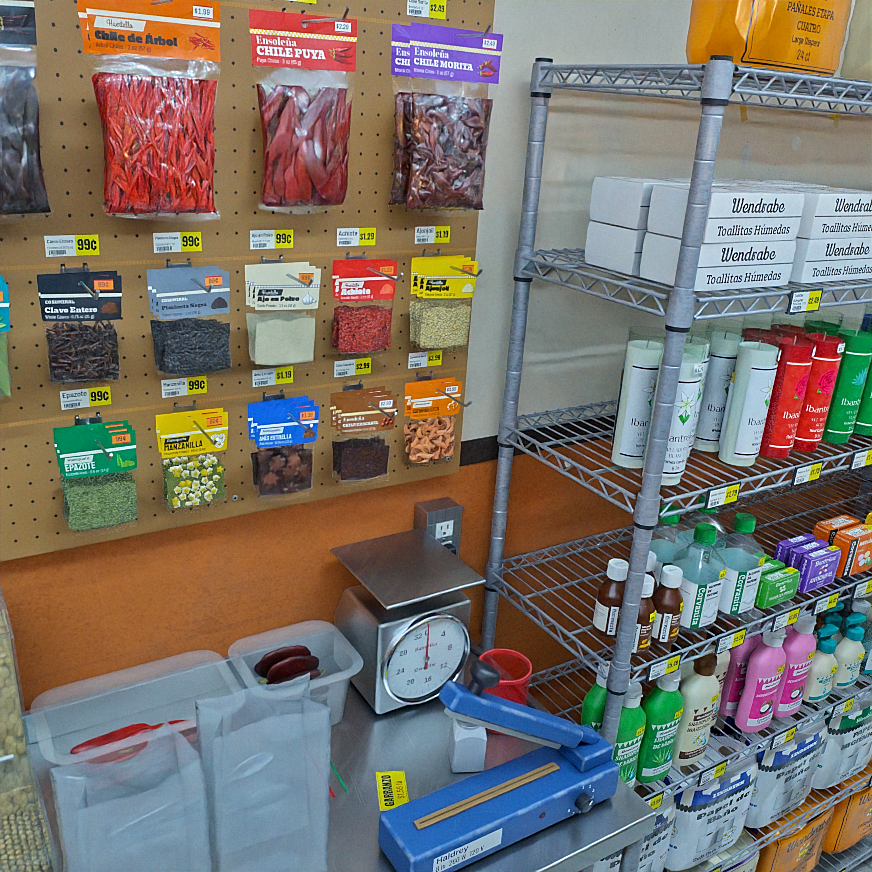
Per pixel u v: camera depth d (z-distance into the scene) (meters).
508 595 1.643
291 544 1.340
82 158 0.977
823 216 1.176
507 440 1.418
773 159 1.616
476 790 1.094
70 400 1.062
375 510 1.404
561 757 1.159
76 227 0.999
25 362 1.020
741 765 1.633
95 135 0.976
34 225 0.974
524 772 1.129
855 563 1.564
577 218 1.416
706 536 1.323
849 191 1.246
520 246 1.321
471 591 1.586
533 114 1.250
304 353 1.144
